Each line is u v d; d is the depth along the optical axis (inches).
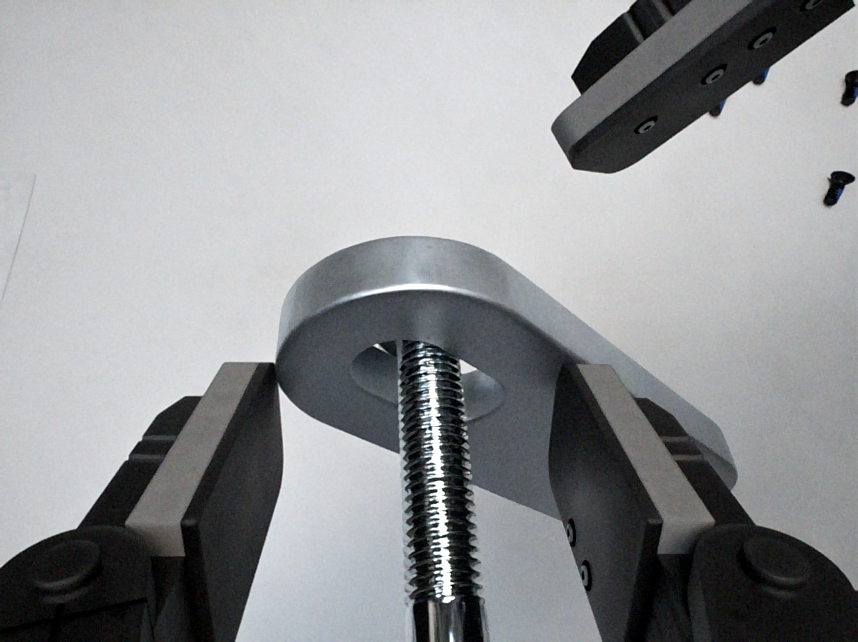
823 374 12.25
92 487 11.53
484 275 3.28
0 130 13.29
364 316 3.22
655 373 12.20
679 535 2.42
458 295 3.14
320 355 3.47
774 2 2.88
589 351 3.81
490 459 4.63
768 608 1.97
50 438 11.73
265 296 12.47
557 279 12.65
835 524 11.56
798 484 11.72
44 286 12.46
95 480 11.56
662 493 2.54
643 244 12.87
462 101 13.63
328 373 3.62
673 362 12.26
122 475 2.83
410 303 3.16
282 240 12.77
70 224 12.79
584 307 12.51
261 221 12.87
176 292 12.47
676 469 2.69
